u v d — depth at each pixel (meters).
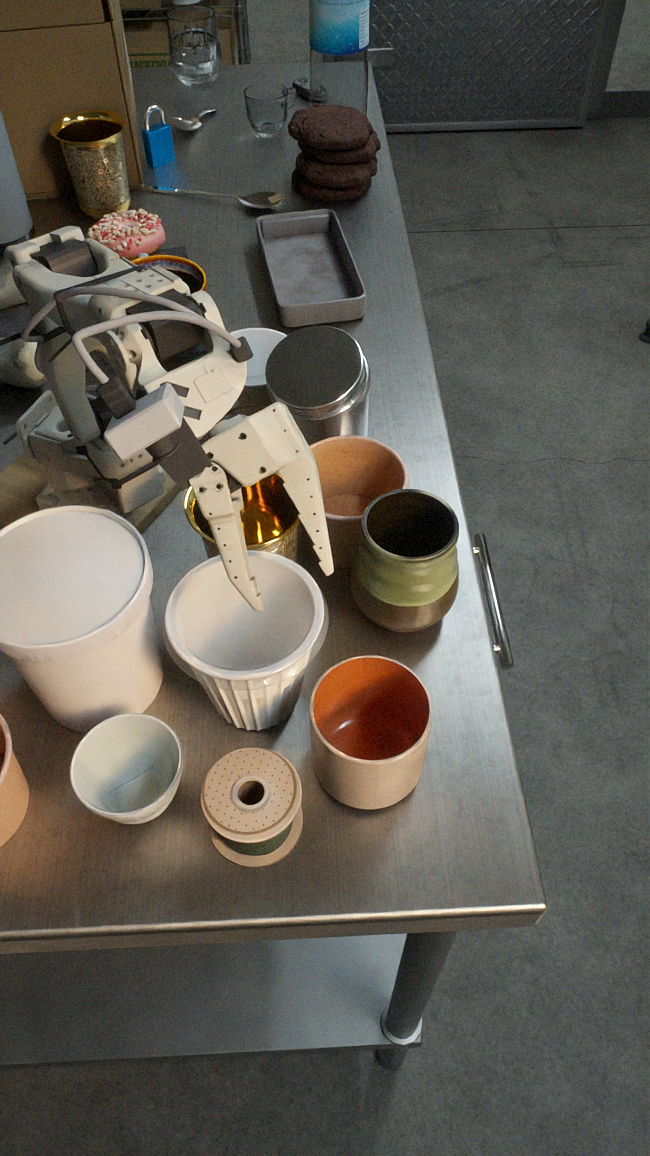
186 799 0.577
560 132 3.214
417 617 0.625
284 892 0.537
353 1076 1.246
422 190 2.937
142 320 0.404
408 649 0.653
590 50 3.003
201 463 0.450
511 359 2.328
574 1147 1.187
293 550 0.629
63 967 1.109
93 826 0.566
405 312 0.937
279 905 0.532
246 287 0.972
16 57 0.974
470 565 0.706
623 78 3.179
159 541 0.727
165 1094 1.234
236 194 1.111
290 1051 1.051
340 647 0.655
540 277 2.584
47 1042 1.053
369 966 1.106
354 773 0.521
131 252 0.979
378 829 0.563
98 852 0.555
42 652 0.501
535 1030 1.282
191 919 0.527
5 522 0.721
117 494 0.671
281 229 1.026
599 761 1.563
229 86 1.333
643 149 3.119
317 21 1.107
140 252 0.983
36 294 0.511
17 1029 1.063
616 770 1.551
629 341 2.375
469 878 0.541
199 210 1.085
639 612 1.777
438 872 0.544
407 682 0.560
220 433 0.449
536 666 1.695
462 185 2.957
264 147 1.197
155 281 0.472
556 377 2.276
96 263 0.547
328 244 1.022
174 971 1.105
